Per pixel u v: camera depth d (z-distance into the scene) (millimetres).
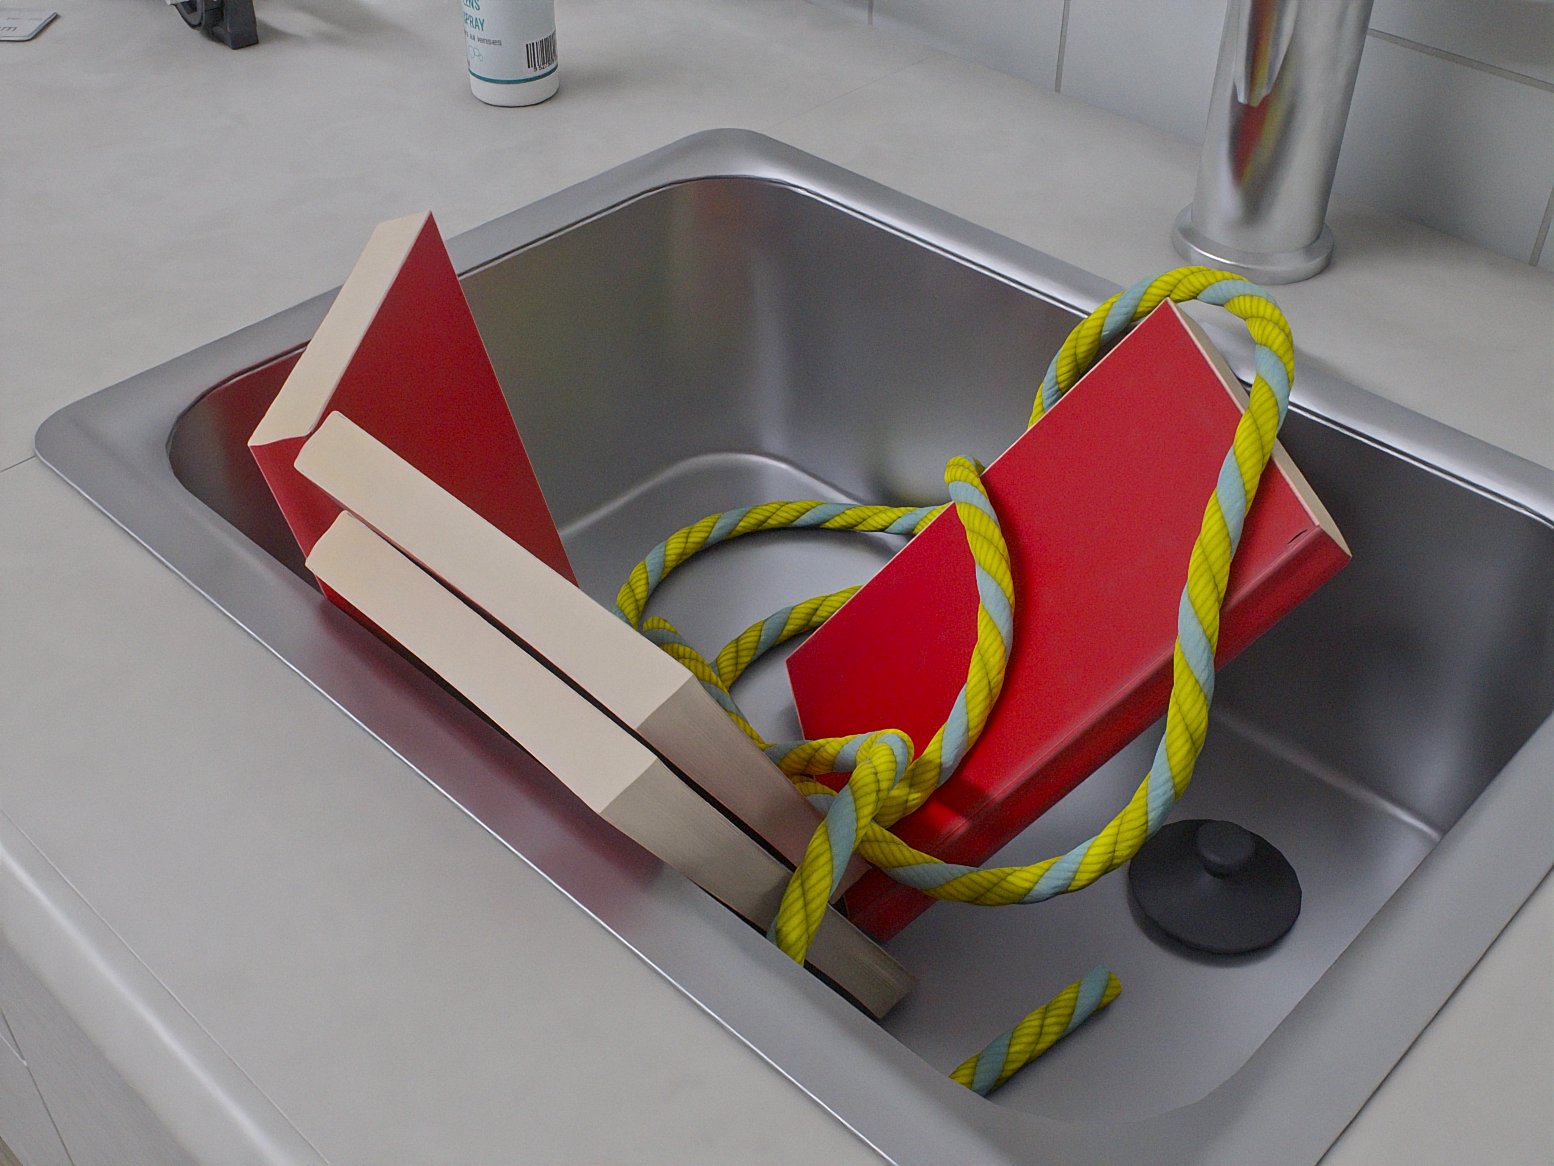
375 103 675
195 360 525
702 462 699
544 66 666
